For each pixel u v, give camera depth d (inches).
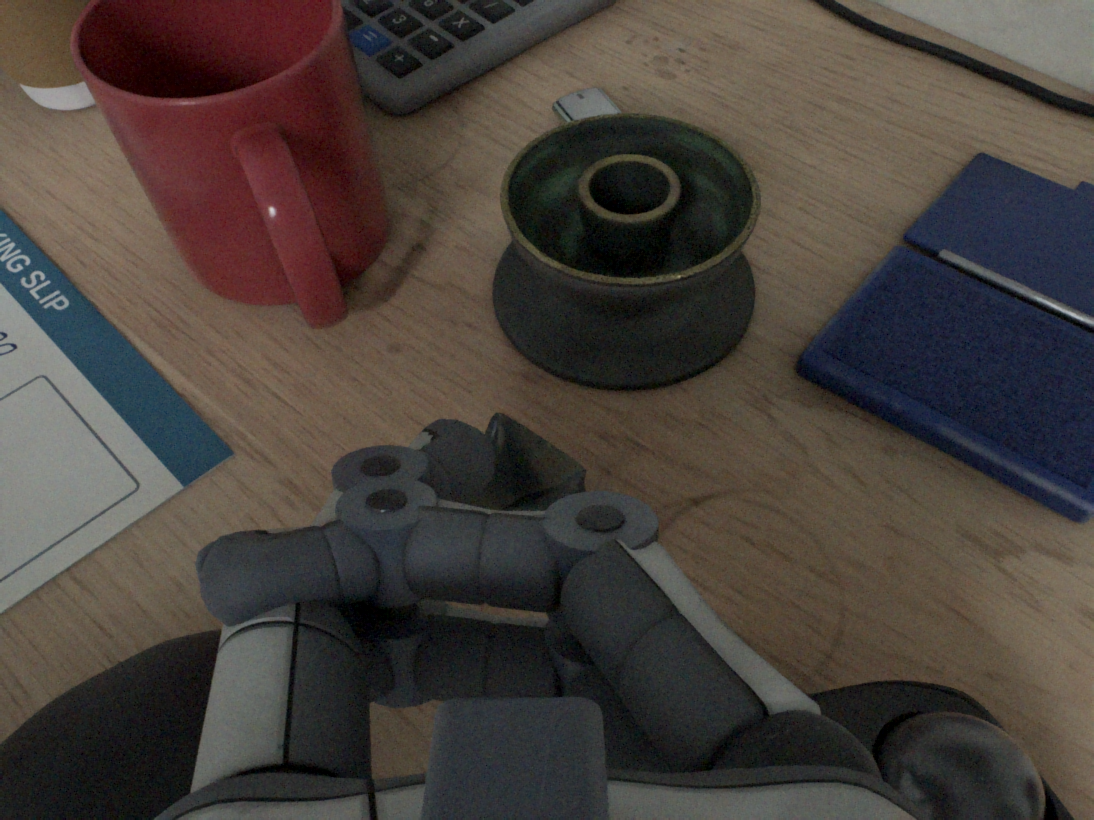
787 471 12.14
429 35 16.35
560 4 16.78
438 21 16.68
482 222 14.74
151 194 12.51
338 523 5.87
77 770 8.25
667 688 4.63
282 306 13.94
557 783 2.94
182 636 10.37
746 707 4.34
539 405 12.82
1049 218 14.00
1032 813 7.42
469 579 5.77
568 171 13.26
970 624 10.95
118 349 13.53
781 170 15.15
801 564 11.43
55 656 11.10
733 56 16.77
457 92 16.48
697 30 17.21
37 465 12.50
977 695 10.50
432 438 7.79
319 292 11.57
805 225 14.48
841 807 3.57
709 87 16.33
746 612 11.12
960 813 7.35
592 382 12.82
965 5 16.62
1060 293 13.02
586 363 12.94
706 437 12.46
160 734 8.67
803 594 11.22
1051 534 11.53
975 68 16.20
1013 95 15.95
